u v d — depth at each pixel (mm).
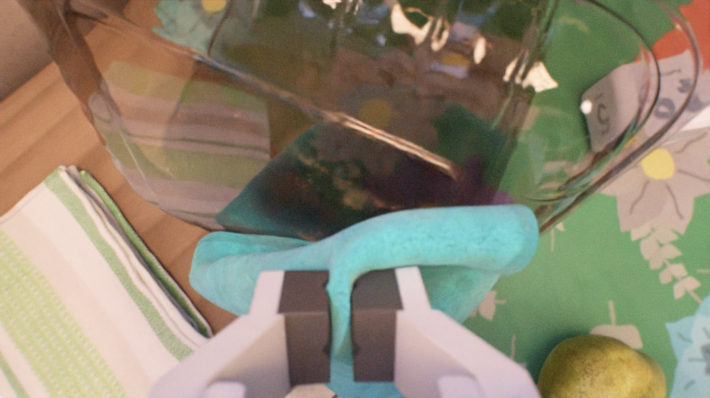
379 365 89
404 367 85
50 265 317
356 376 90
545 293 327
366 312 84
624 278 328
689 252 330
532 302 326
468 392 64
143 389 307
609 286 328
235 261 150
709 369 320
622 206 335
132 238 328
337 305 90
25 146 345
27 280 316
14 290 315
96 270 315
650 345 322
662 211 334
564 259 330
